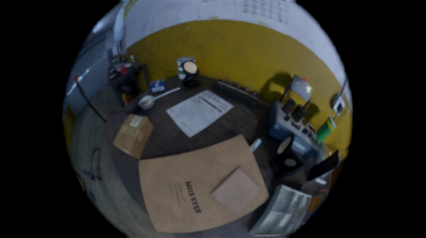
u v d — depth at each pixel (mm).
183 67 353
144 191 126
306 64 165
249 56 326
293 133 193
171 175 170
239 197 138
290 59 212
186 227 81
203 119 292
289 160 195
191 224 89
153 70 859
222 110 326
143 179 147
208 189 156
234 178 167
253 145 222
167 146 223
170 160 194
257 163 202
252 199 133
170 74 733
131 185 127
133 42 719
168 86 423
